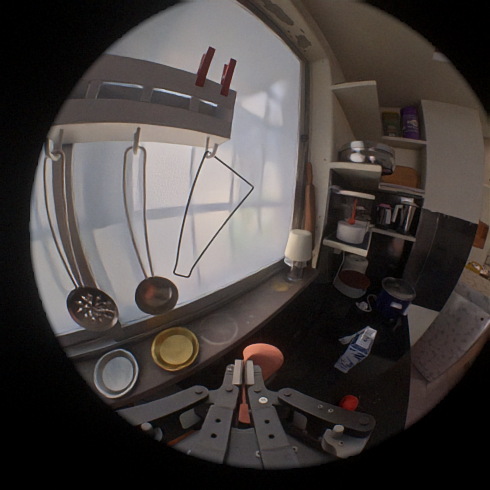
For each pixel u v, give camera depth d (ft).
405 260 2.155
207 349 0.604
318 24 0.576
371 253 2.879
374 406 0.503
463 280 1.391
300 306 1.578
